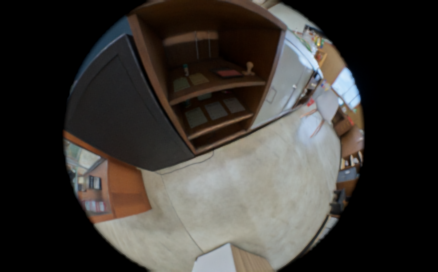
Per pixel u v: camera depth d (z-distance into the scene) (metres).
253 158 0.743
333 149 0.567
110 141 0.180
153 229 0.335
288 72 0.269
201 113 0.556
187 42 0.337
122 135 0.213
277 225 0.337
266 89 0.350
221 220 0.477
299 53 0.133
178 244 0.278
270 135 0.845
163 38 0.224
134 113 0.191
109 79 0.059
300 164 0.637
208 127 0.505
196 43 0.358
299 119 0.966
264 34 0.125
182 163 0.743
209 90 0.279
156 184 0.629
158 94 0.195
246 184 0.636
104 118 0.110
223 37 0.321
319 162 0.566
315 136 0.791
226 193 0.611
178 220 0.459
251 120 0.597
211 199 0.588
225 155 0.771
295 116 0.994
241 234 0.366
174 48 0.343
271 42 0.135
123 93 0.119
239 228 0.411
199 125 0.513
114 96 0.101
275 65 0.218
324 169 0.477
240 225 0.430
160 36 0.166
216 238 0.359
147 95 0.176
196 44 0.367
